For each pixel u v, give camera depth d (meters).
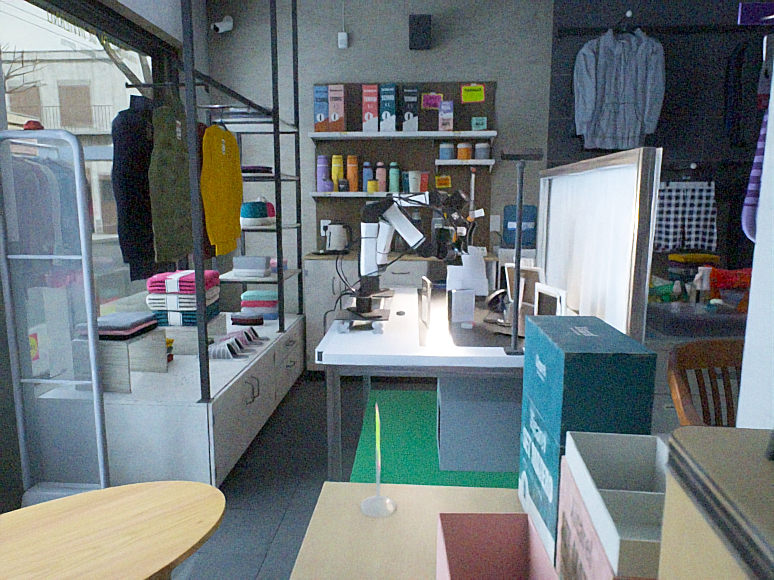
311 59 4.054
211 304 3.170
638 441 0.702
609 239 2.055
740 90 3.590
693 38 3.845
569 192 2.553
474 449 2.179
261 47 4.066
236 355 2.907
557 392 0.762
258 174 3.366
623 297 1.927
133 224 2.325
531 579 0.707
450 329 2.069
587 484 0.601
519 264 1.703
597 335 0.819
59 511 1.547
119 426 2.311
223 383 2.503
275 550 2.070
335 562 0.830
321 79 4.070
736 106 3.634
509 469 2.185
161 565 1.319
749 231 0.714
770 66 0.675
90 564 1.322
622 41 3.610
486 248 4.158
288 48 4.054
